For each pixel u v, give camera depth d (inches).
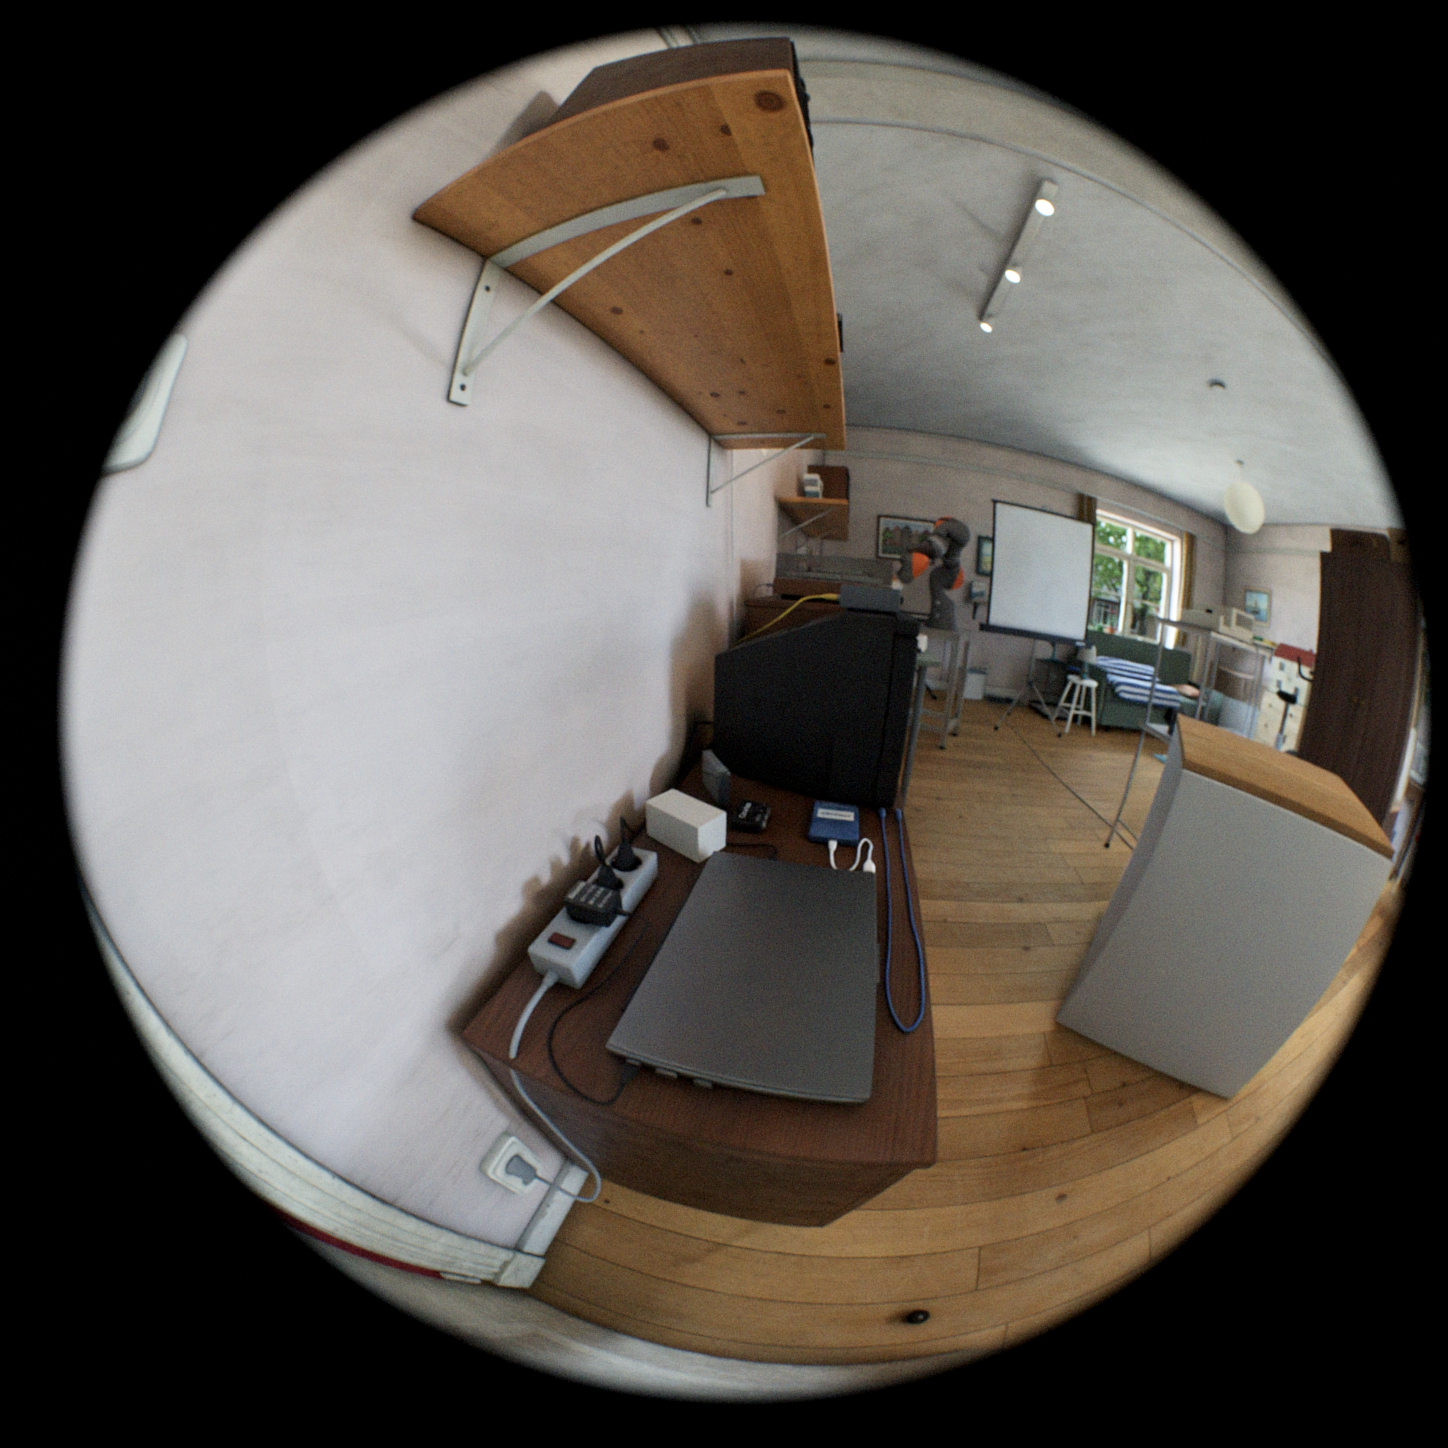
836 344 17.05
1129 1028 23.51
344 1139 4.45
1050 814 75.39
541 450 15.15
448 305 7.62
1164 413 63.09
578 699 21.36
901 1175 8.60
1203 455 69.95
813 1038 12.29
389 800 10.46
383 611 9.71
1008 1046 29.83
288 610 6.45
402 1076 8.47
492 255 7.60
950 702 106.88
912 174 24.11
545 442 15.23
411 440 8.94
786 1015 13.33
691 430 30.19
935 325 70.69
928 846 67.55
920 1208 15.47
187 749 3.61
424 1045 10.08
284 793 6.65
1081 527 107.48
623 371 19.27
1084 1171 12.78
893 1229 14.02
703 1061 11.29
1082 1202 9.65
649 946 17.62
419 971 10.84
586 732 22.42
